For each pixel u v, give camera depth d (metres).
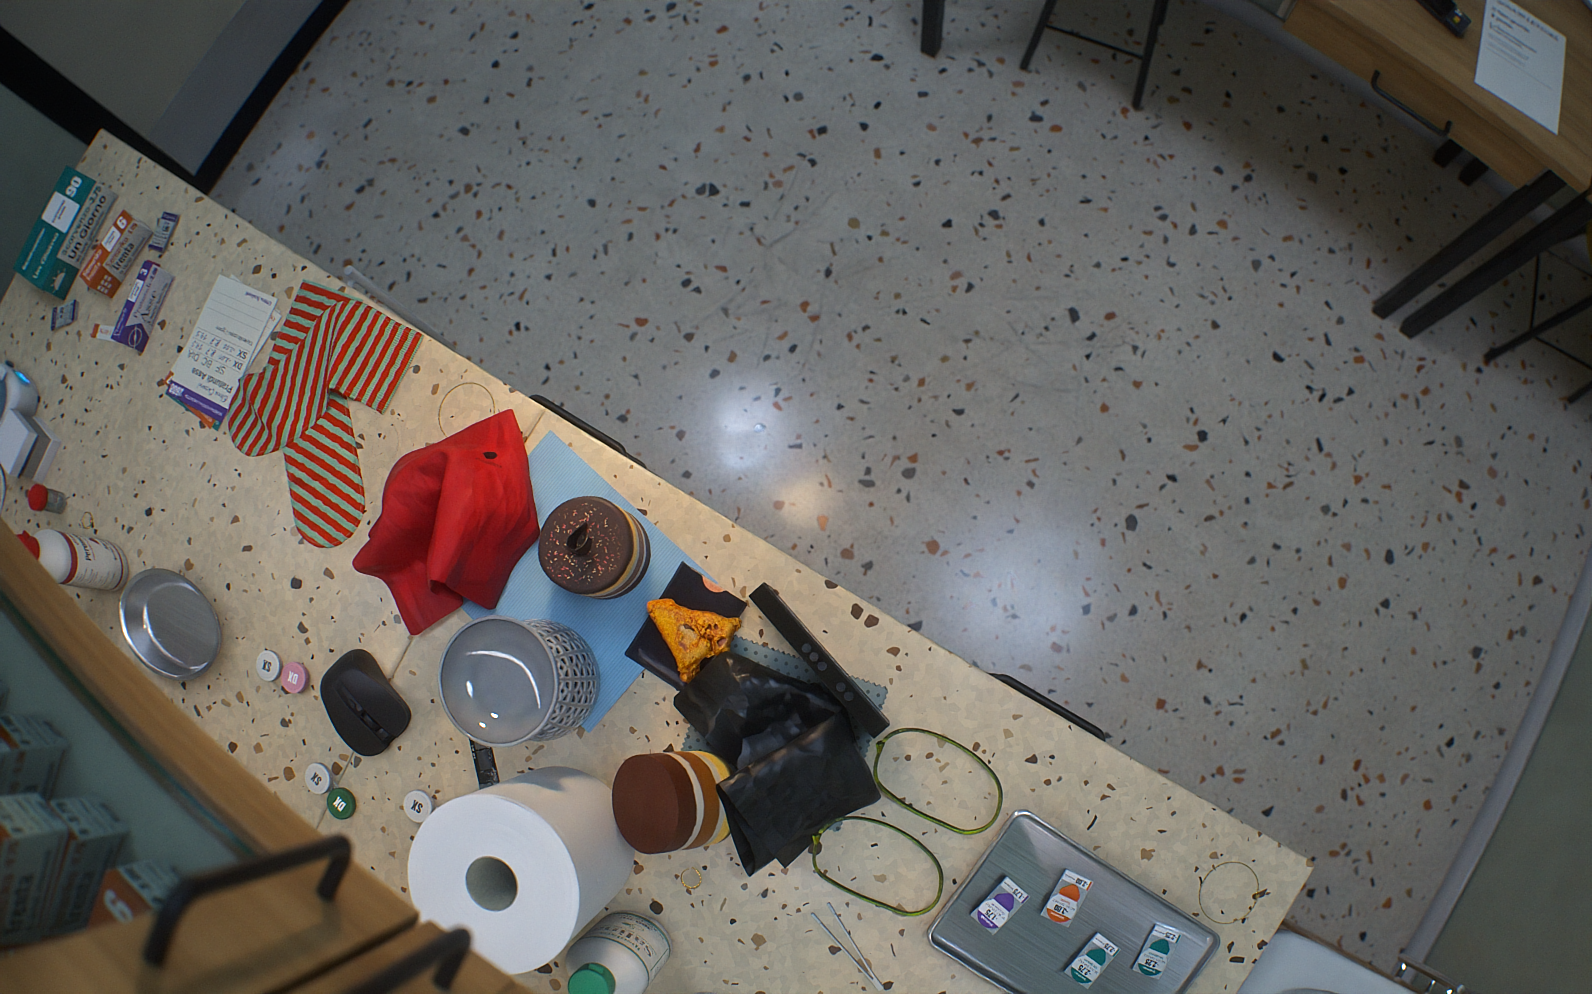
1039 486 1.852
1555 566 1.828
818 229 1.907
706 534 0.959
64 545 0.844
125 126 1.569
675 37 1.959
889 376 1.875
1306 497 1.846
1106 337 1.881
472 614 0.949
